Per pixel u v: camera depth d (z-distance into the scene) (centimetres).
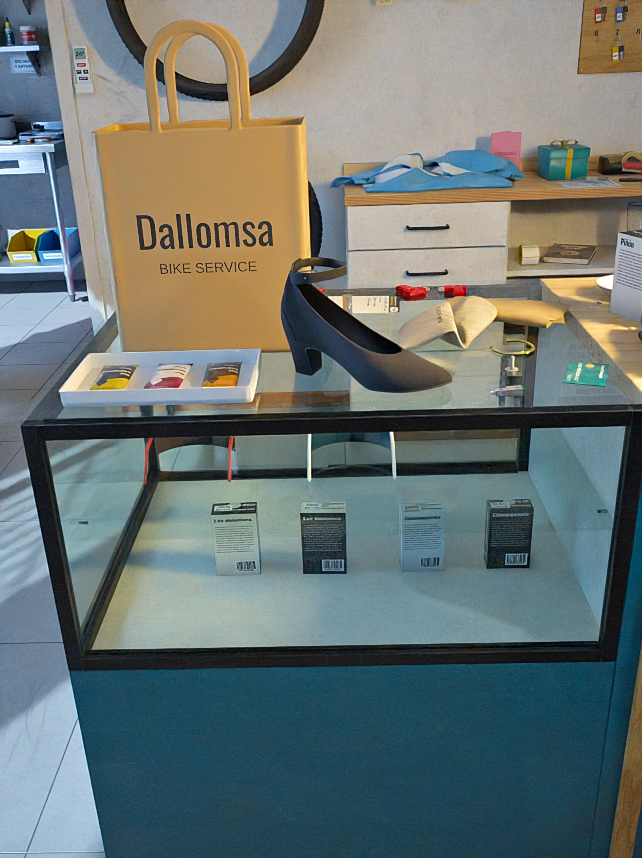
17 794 168.8
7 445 321.3
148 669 122.9
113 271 122.6
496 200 269.0
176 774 131.4
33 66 494.5
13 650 209.9
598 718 125.4
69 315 479.7
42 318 476.1
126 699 125.3
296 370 118.8
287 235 120.1
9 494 285.1
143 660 122.2
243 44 290.4
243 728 127.3
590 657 120.8
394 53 290.9
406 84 294.9
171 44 123.4
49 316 479.3
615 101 296.1
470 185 274.0
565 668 121.6
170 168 116.6
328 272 108.6
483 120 299.4
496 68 292.3
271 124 127.7
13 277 556.2
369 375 110.7
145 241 120.8
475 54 290.6
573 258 288.5
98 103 299.1
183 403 108.8
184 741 128.5
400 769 130.2
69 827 161.1
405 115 299.1
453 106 297.6
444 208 271.6
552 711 125.0
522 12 285.0
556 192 267.7
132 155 115.9
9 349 427.3
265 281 122.9
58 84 295.6
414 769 130.2
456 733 127.0
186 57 292.4
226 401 108.6
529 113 298.2
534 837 135.8
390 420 105.9
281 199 118.1
